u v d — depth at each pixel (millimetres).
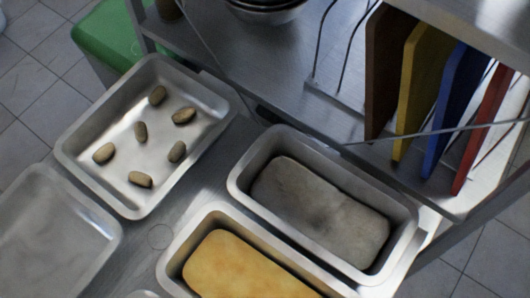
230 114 851
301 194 797
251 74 918
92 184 775
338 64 923
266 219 709
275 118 1265
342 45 950
